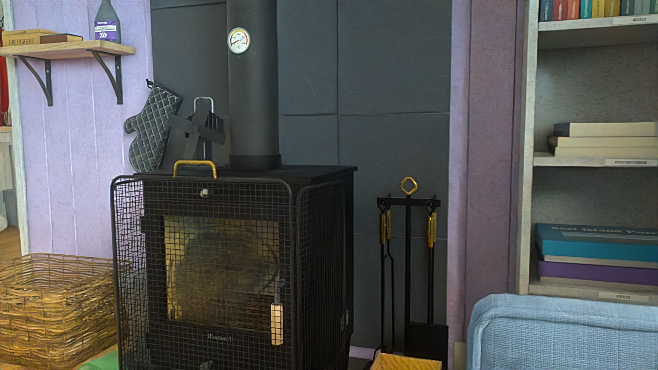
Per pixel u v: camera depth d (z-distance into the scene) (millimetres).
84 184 1850
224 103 1596
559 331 295
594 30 1047
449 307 1463
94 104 1797
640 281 1052
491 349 308
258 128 1268
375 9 1412
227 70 1580
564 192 1309
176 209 1188
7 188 4043
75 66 1808
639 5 1015
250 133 1267
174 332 1227
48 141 1883
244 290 1171
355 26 1435
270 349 1145
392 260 1404
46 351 1499
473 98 1382
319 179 1129
